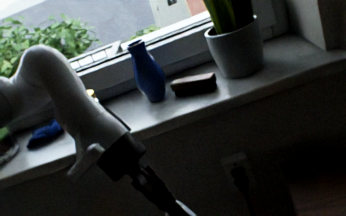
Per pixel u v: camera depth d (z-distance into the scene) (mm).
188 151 838
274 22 898
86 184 866
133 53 793
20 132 1016
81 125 536
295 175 720
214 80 769
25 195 873
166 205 521
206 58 954
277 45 878
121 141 540
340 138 839
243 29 725
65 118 539
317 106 800
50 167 770
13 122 990
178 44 912
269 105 794
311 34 799
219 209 917
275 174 876
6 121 490
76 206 894
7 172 797
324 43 740
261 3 877
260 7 881
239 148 840
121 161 532
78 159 507
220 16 738
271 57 825
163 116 755
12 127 1019
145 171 541
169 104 801
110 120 552
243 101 721
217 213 922
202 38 908
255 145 838
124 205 899
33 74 522
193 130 814
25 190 867
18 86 556
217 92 763
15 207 888
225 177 838
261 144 837
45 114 1006
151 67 802
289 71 724
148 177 506
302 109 802
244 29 726
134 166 533
